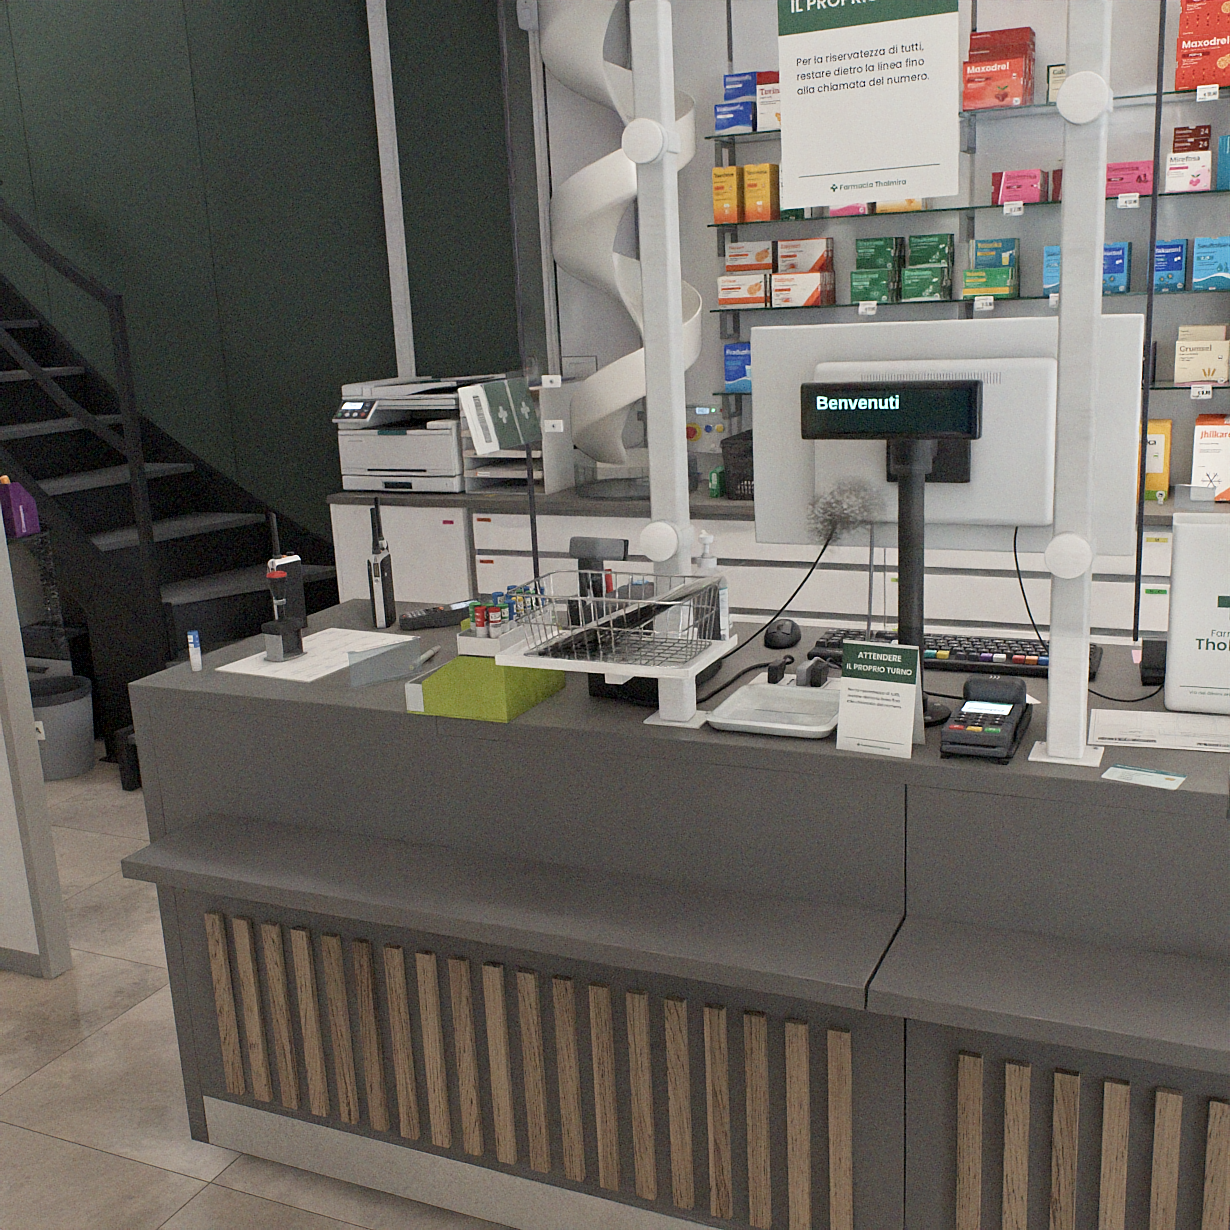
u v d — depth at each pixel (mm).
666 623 1858
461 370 4582
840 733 1759
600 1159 2041
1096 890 1639
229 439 5165
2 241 5407
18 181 5299
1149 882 1610
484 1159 2156
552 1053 2048
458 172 4414
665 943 1706
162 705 2215
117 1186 2429
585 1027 2010
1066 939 1666
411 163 4477
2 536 2995
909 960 1634
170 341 5173
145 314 5192
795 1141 1888
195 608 4705
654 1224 2041
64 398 4442
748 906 1796
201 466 5207
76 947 3356
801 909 1780
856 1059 1832
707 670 2082
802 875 1801
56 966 3203
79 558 4618
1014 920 1692
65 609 5275
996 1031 1519
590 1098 2038
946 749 1695
